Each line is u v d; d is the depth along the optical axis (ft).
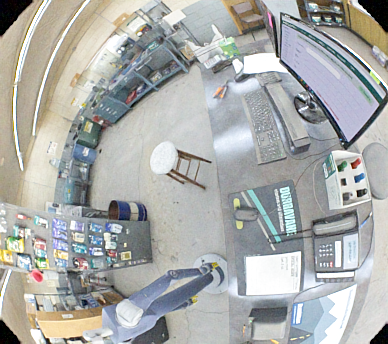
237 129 2.382
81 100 11.332
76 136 13.056
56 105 10.423
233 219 2.089
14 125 2.999
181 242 6.253
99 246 4.797
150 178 8.249
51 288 6.843
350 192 1.057
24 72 1.814
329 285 1.053
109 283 8.897
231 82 2.667
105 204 10.855
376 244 1.897
